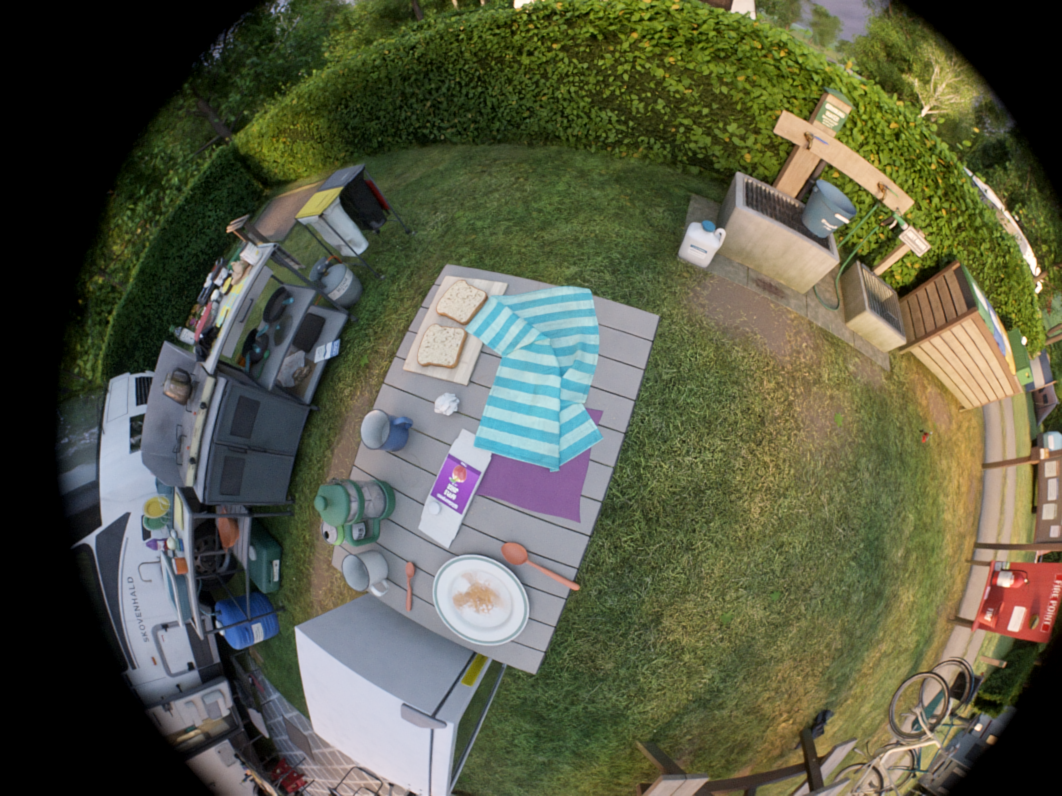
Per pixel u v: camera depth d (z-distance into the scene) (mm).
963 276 670
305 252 1657
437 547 561
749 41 471
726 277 1486
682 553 1191
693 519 1232
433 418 618
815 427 1308
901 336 1188
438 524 563
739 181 1198
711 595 1152
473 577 545
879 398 1341
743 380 1359
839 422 1307
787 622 1094
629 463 1287
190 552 427
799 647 1044
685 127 1262
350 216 1233
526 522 573
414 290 1479
